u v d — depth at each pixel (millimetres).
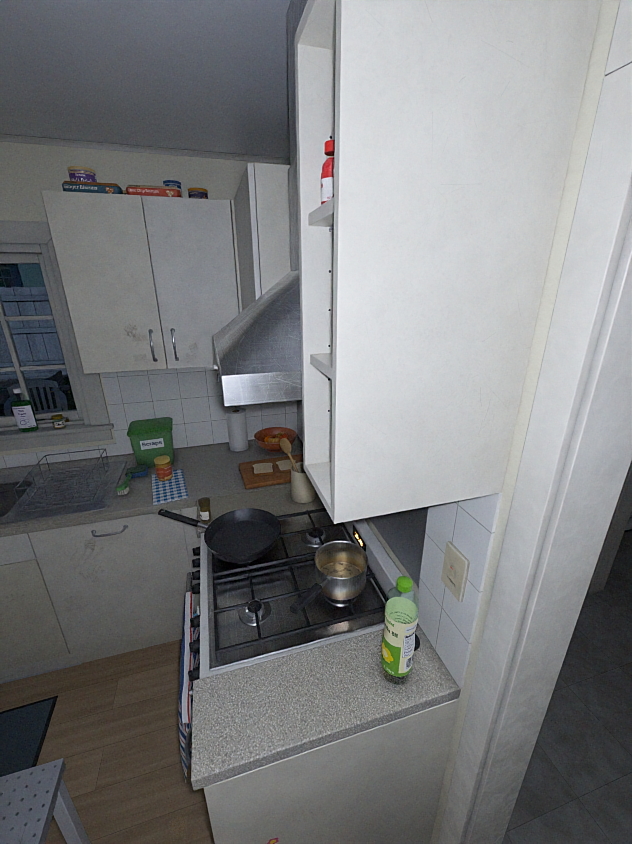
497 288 531
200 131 1492
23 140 1535
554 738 1558
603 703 1687
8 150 1537
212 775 728
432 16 395
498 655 714
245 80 1121
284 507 1588
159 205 1476
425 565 968
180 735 1032
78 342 1561
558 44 441
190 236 1543
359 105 405
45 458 1986
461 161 456
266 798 806
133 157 1660
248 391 693
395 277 483
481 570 751
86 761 1493
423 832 1091
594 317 470
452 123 438
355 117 407
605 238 447
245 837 836
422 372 545
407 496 620
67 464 1982
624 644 1961
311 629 1001
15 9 827
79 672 1837
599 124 440
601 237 451
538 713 783
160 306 1601
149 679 1802
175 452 2116
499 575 688
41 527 1499
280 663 935
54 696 1726
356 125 410
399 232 464
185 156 1711
